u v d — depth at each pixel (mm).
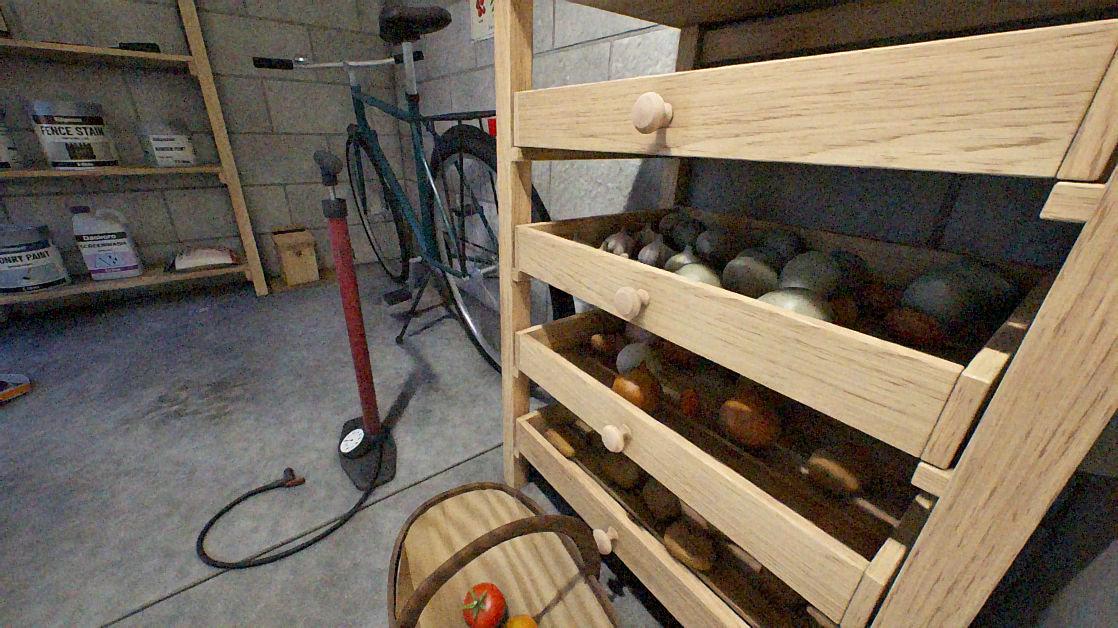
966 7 491
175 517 790
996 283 461
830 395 320
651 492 661
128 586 670
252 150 1867
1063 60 201
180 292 1870
